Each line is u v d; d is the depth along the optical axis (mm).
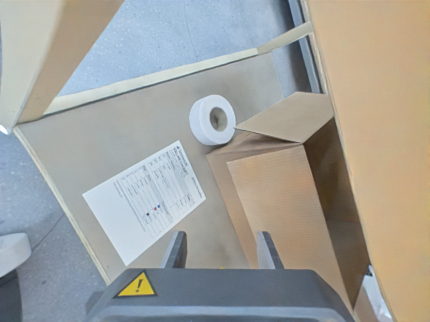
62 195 530
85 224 557
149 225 660
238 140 825
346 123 73
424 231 72
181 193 733
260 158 600
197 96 798
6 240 542
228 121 812
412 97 61
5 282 499
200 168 788
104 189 588
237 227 856
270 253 151
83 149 563
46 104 407
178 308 98
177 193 724
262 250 160
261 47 1076
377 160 72
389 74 61
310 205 596
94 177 576
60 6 161
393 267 83
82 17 177
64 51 222
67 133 543
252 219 680
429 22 55
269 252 152
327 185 1004
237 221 840
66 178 537
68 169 541
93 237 567
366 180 76
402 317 90
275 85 1103
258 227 682
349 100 70
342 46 65
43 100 373
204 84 821
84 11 170
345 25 63
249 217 682
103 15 184
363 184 77
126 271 118
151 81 734
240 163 628
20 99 359
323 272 654
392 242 80
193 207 760
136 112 654
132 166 638
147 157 668
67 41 205
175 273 116
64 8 162
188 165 756
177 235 175
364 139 72
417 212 71
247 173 631
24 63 265
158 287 108
